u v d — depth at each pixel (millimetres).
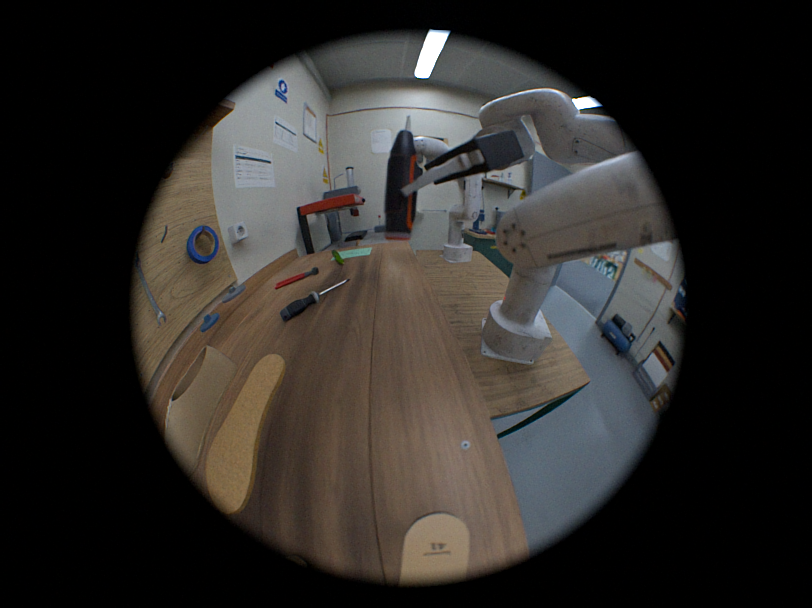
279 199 557
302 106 354
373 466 107
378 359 223
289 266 655
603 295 1988
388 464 109
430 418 151
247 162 255
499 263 1499
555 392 202
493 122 112
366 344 247
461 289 532
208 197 151
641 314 536
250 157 256
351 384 188
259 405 133
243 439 86
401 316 303
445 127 984
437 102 763
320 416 147
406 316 302
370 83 526
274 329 276
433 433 136
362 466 105
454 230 689
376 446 125
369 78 445
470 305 453
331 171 1181
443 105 788
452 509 65
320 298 372
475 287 542
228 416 100
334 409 157
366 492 82
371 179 1316
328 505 62
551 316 1580
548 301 1861
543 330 247
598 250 67
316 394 171
